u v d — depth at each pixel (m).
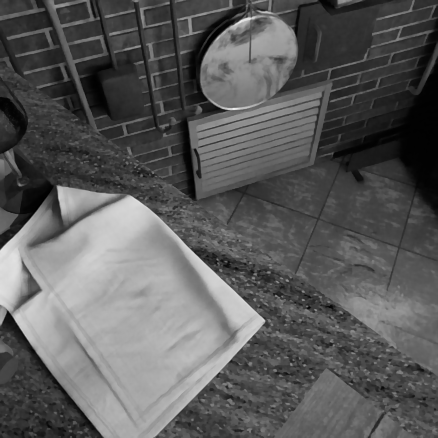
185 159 1.517
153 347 0.492
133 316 0.512
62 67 1.101
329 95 1.474
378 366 0.481
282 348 0.494
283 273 0.544
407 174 1.772
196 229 0.582
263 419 0.454
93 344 0.495
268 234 1.631
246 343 0.498
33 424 0.456
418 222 1.646
